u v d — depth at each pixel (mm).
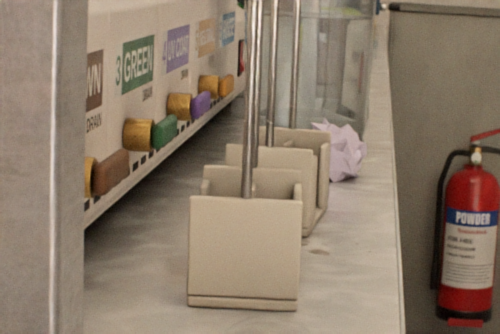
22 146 237
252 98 472
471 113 3093
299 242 481
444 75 3085
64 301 247
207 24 872
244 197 478
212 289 485
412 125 3115
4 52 234
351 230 642
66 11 235
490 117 3089
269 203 478
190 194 723
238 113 1122
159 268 547
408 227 3159
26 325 243
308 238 619
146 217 654
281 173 552
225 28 976
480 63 3070
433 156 3122
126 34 595
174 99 722
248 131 474
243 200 479
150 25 657
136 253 573
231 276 484
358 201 723
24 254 240
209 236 481
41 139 236
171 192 727
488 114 3089
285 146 671
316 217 650
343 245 607
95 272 534
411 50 3085
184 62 778
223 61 979
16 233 240
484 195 2956
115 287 511
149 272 539
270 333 456
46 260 240
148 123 600
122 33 586
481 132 3098
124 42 592
